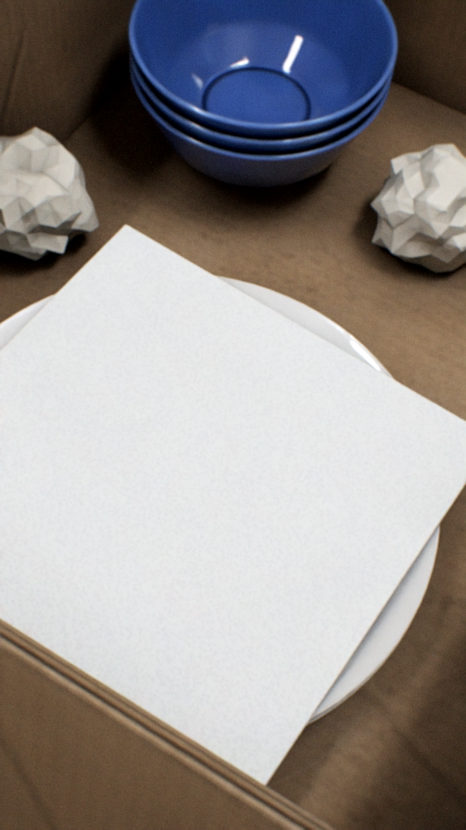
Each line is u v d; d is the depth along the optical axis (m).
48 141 0.655
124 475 0.578
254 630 0.539
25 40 0.646
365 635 0.549
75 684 0.350
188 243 0.702
